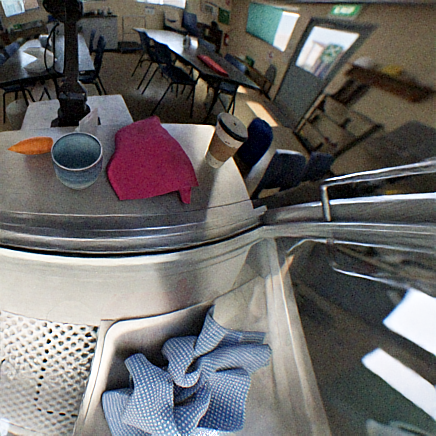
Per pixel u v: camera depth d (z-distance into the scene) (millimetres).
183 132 339
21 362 203
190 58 988
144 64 2601
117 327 133
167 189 257
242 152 934
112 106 685
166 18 2411
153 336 108
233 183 215
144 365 67
